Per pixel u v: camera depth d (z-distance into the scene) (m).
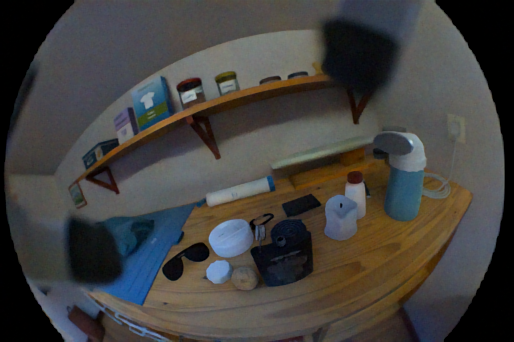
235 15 0.348
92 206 0.728
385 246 0.212
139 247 0.421
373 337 0.343
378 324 0.408
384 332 0.327
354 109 0.561
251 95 0.406
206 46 0.473
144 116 0.475
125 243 0.369
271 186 0.563
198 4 0.256
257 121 0.602
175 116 0.399
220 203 0.591
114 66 0.334
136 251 0.400
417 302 0.273
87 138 0.567
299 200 0.454
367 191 0.385
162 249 0.394
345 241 0.273
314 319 0.151
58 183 0.653
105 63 0.288
